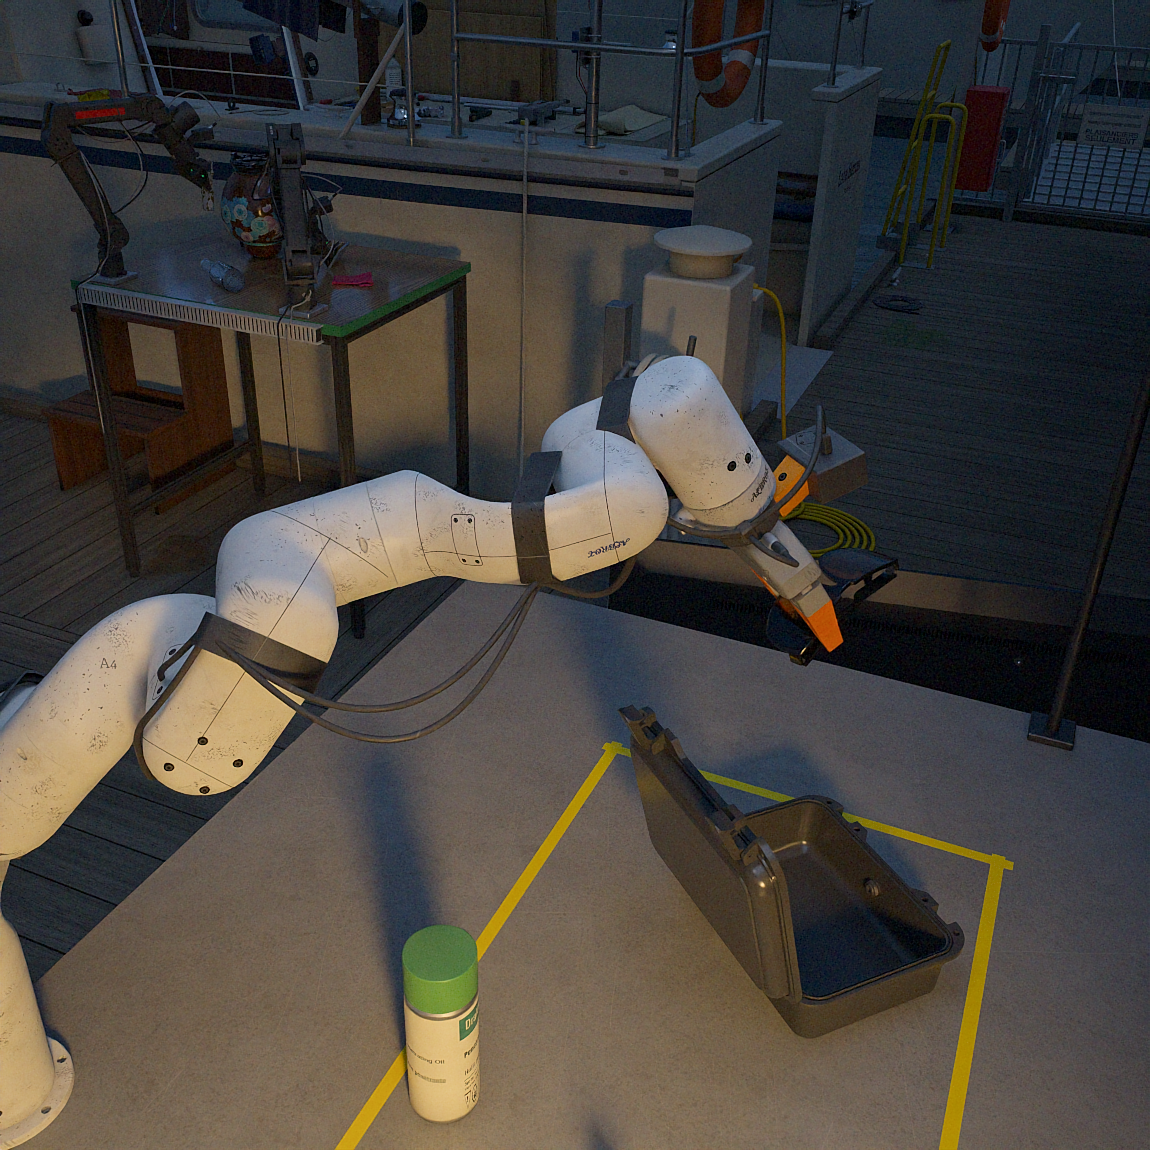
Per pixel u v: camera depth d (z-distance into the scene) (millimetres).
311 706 3101
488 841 1446
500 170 3769
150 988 1237
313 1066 1161
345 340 2976
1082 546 4033
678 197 3649
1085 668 2294
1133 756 1634
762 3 4211
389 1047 1183
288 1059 1167
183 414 4012
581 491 847
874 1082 1165
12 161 4408
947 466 4583
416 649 1809
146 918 1320
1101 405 5213
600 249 3794
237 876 1381
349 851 1423
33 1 4767
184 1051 1171
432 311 4062
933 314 6322
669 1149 1095
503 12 6392
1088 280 7019
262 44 6319
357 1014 1216
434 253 3962
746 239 3124
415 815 1482
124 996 1227
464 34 3745
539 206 3787
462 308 3515
